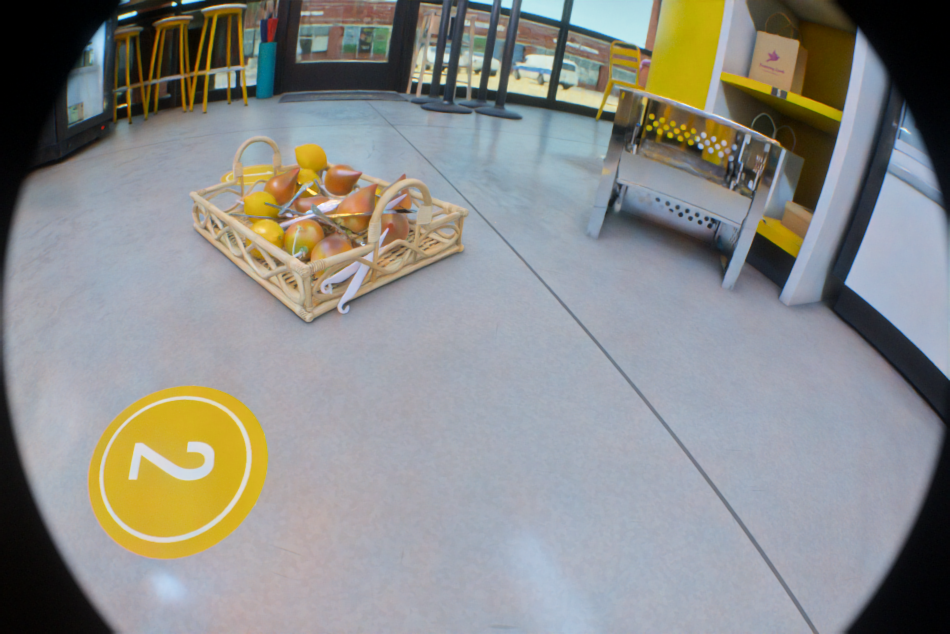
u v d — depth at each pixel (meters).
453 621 0.241
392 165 1.123
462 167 1.192
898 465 0.386
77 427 0.277
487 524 0.313
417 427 0.388
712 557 0.294
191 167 1.005
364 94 2.870
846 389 0.541
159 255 0.572
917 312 0.536
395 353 0.471
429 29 2.584
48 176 0.985
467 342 0.508
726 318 0.671
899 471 0.375
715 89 0.887
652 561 0.293
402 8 2.793
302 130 1.496
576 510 0.333
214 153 1.147
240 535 0.259
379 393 0.417
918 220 0.507
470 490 0.339
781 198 0.921
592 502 0.342
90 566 0.180
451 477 0.348
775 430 0.441
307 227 0.558
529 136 1.916
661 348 0.559
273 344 0.448
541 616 0.250
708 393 0.489
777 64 0.762
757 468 0.386
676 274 0.788
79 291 0.451
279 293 0.512
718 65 0.852
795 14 0.775
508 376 0.468
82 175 0.963
